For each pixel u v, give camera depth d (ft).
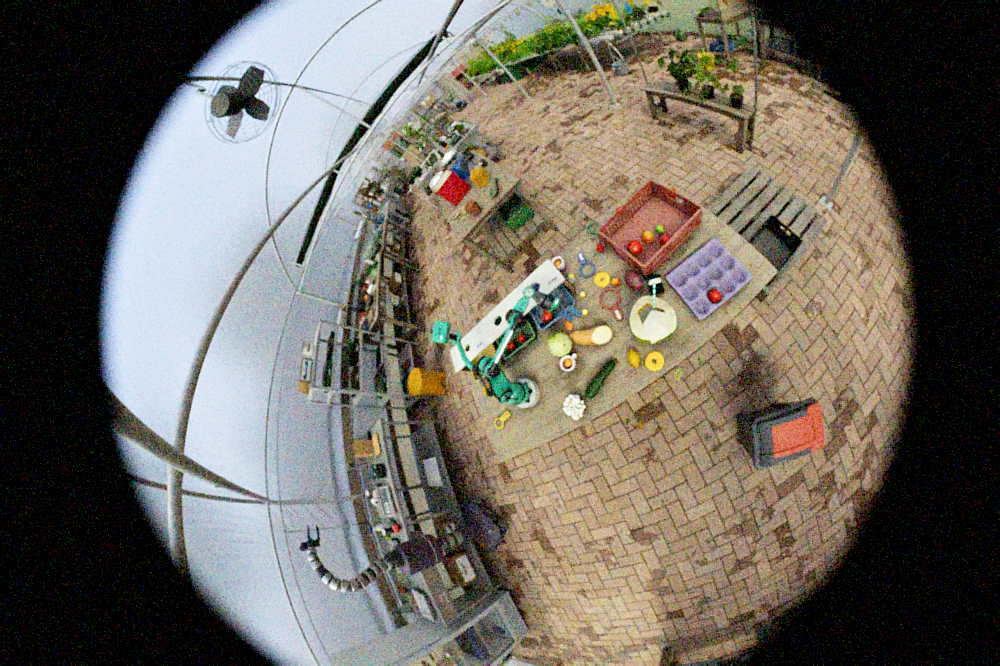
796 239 2.042
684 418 3.824
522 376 3.688
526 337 3.819
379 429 6.288
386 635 2.163
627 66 6.559
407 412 9.924
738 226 3.284
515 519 5.604
